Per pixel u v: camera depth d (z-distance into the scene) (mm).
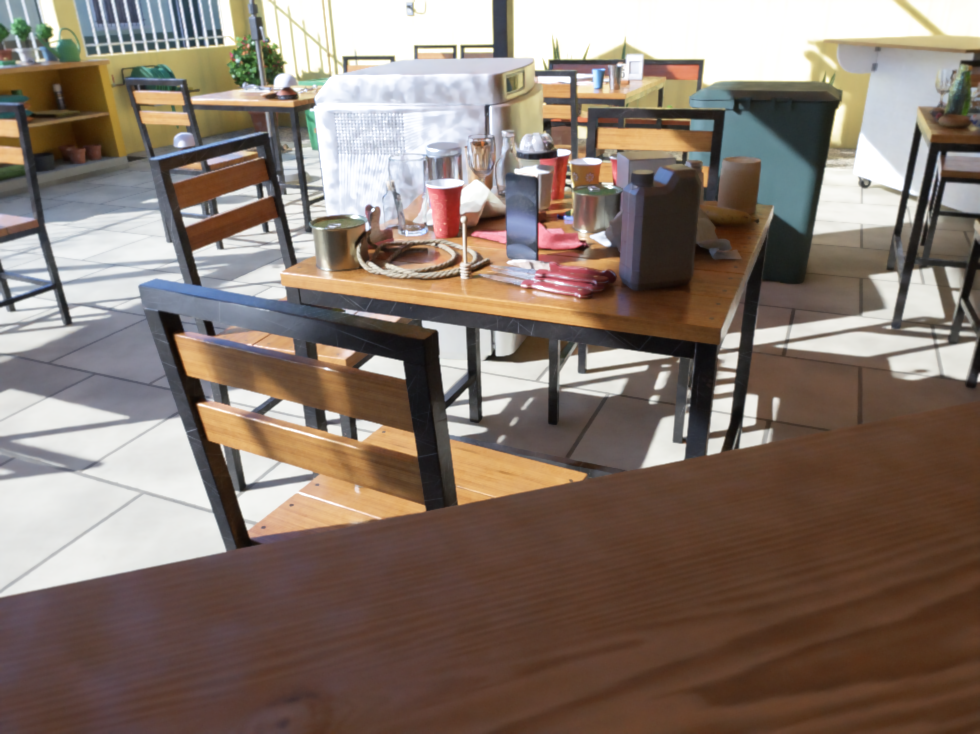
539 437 2263
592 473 1793
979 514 280
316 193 5363
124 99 6976
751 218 1611
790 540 270
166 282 908
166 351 937
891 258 3523
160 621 242
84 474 2146
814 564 258
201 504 2000
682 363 2102
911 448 322
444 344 2728
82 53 6525
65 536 1892
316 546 274
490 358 2779
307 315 797
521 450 1871
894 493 293
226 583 257
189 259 1787
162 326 915
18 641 236
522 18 7015
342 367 823
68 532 1906
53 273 3097
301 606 247
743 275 1337
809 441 329
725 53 6456
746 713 205
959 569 254
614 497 296
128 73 6973
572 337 1235
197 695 215
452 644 230
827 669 218
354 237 1403
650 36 6639
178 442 2293
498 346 2689
